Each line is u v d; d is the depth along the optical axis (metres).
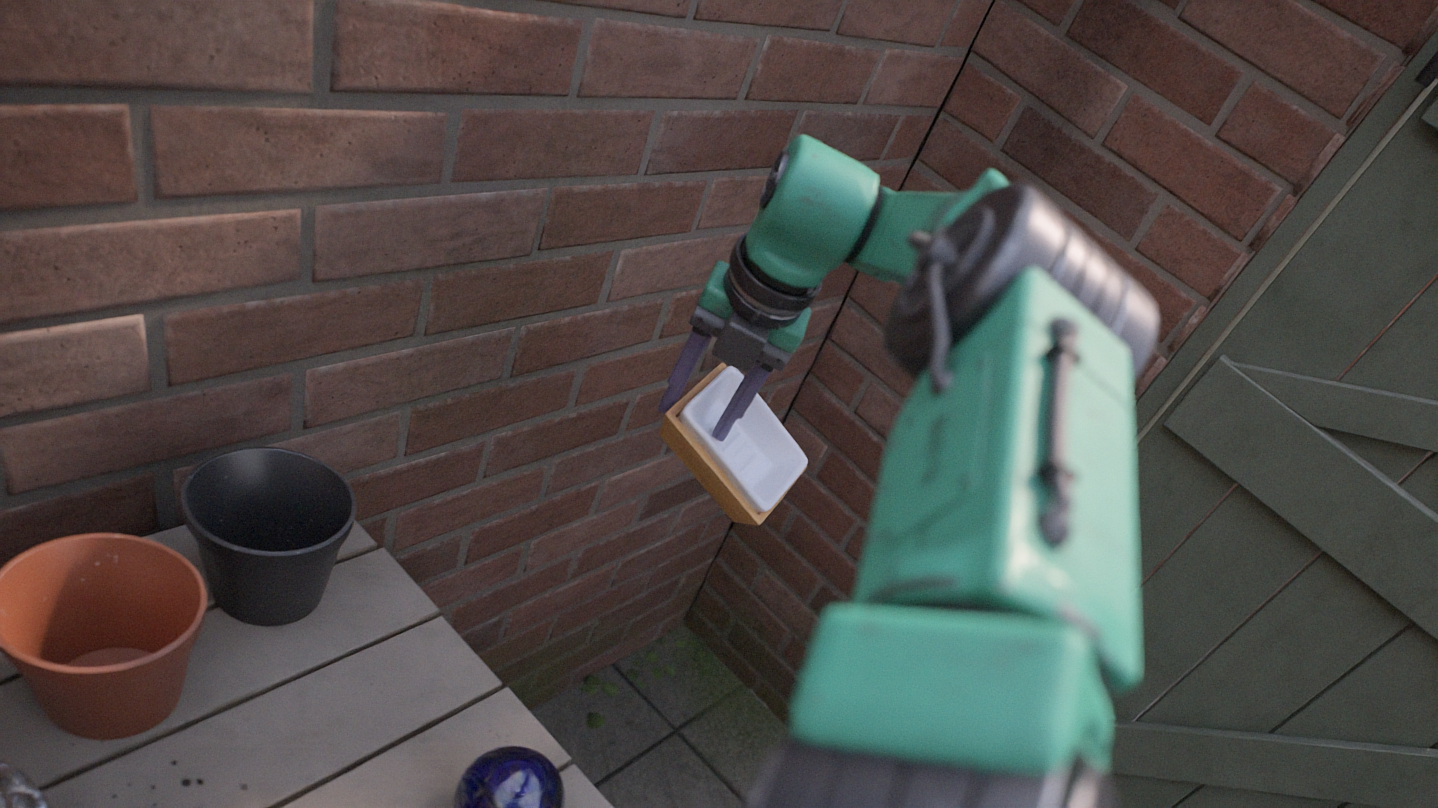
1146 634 1.359
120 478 0.729
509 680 1.535
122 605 0.667
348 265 0.742
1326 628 1.204
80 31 0.509
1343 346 1.079
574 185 0.868
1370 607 1.163
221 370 0.724
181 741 0.665
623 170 0.900
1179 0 1.052
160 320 0.663
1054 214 0.366
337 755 0.704
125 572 0.651
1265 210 1.076
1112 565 0.292
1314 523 1.147
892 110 1.178
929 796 0.226
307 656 0.748
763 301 0.668
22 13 0.485
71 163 0.552
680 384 0.775
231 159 0.619
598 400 1.153
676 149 0.931
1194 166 1.101
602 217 0.922
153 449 0.731
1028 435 0.295
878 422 1.501
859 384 1.499
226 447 0.784
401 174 0.723
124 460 0.719
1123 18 1.090
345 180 0.691
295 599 0.735
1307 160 1.032
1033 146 1.205
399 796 0.702
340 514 0.754
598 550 1.441
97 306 0.621
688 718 1.817
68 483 0.699
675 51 0.839
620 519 1.423
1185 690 1.354
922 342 0.372
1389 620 1.155
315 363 0.791
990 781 0.225
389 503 0.989
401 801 0.700
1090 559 0.286
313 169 0.666
